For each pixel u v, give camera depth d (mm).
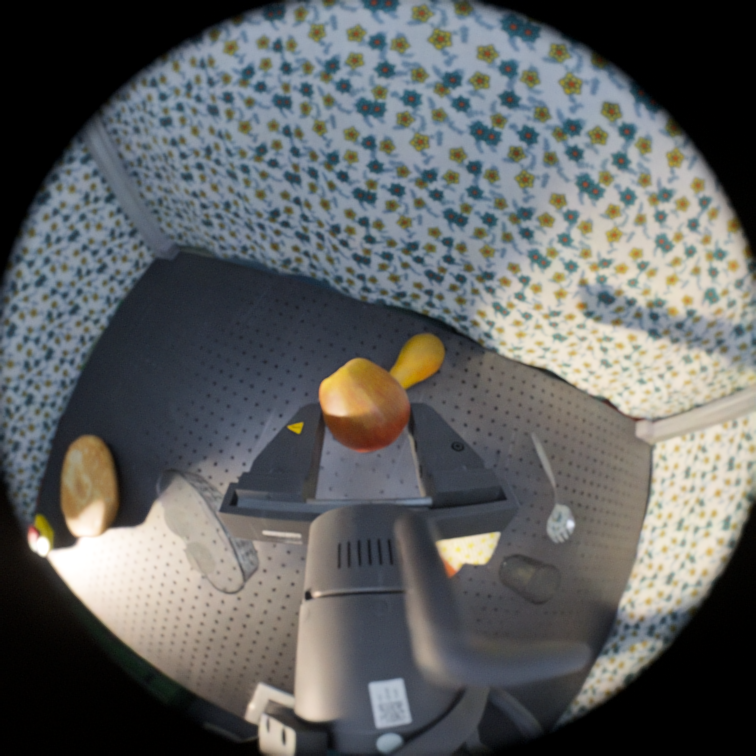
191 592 303
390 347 494
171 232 511
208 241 506
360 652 51
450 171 248
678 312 227
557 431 463
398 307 860
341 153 255
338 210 343
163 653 232
